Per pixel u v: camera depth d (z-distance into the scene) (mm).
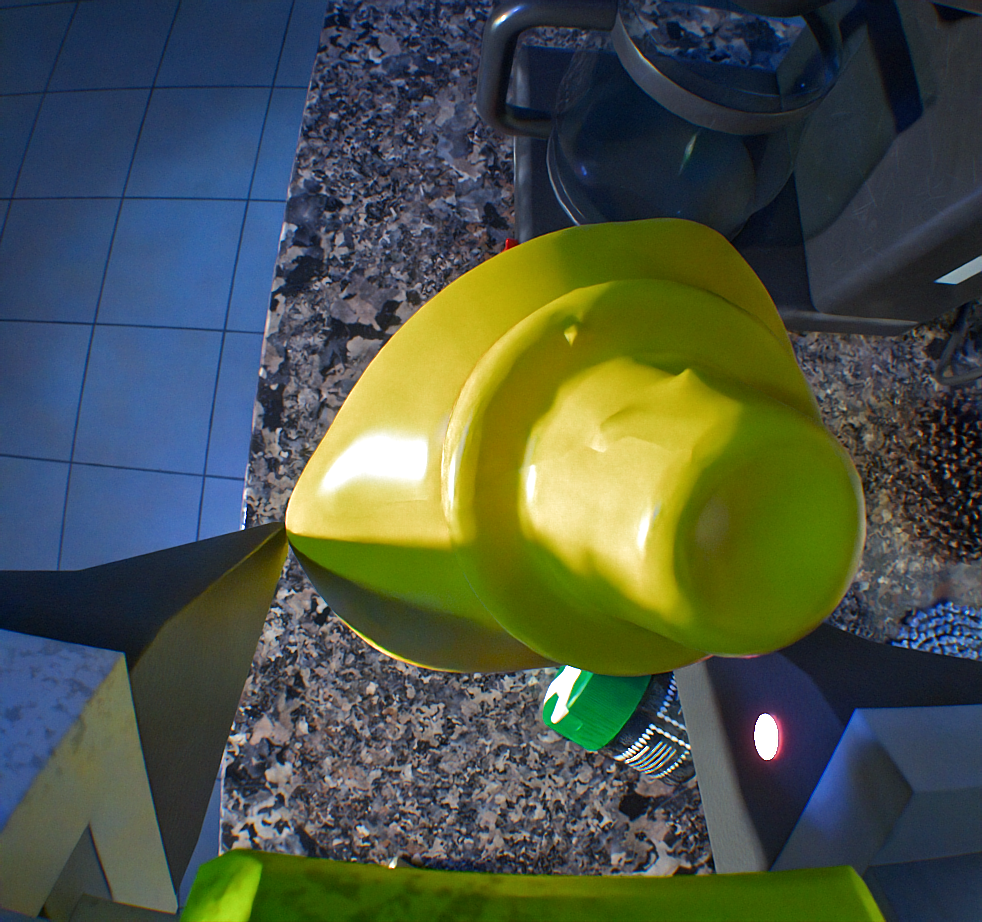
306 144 394
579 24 239
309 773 342
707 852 343
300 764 342
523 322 61
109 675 50
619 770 348
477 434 59
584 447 52
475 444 59
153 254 1311
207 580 77
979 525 377
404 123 399
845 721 59
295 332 377
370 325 379
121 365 1275
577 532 51
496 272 79
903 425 370
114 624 60
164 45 1389
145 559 82
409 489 77
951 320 396
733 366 61
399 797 342
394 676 352
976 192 214
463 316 76
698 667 95
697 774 89
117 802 52
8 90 1361
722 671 87
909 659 72
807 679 66
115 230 1316
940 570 372
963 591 370
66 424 1253
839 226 313
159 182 1335
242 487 1250
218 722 81
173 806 65
